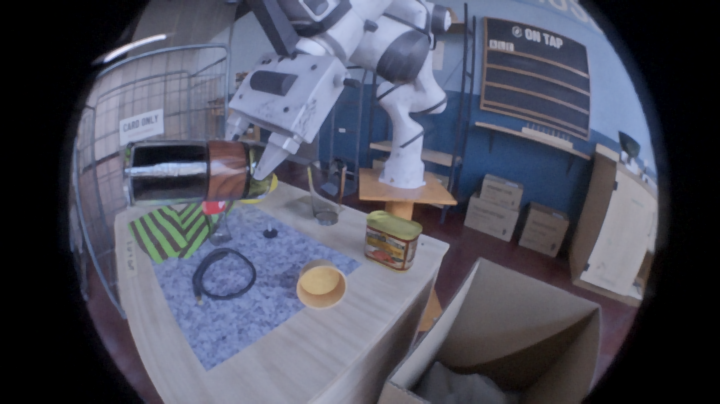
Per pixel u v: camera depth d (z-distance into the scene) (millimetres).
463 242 1701
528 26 1223
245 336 276
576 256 1281
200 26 4895
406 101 804
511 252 1584
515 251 1596
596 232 1002
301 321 322
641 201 634
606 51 712
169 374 173
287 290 375
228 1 129
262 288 370
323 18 191
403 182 908
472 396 425
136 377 372
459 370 604
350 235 555
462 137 1963
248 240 494
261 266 422
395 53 297
